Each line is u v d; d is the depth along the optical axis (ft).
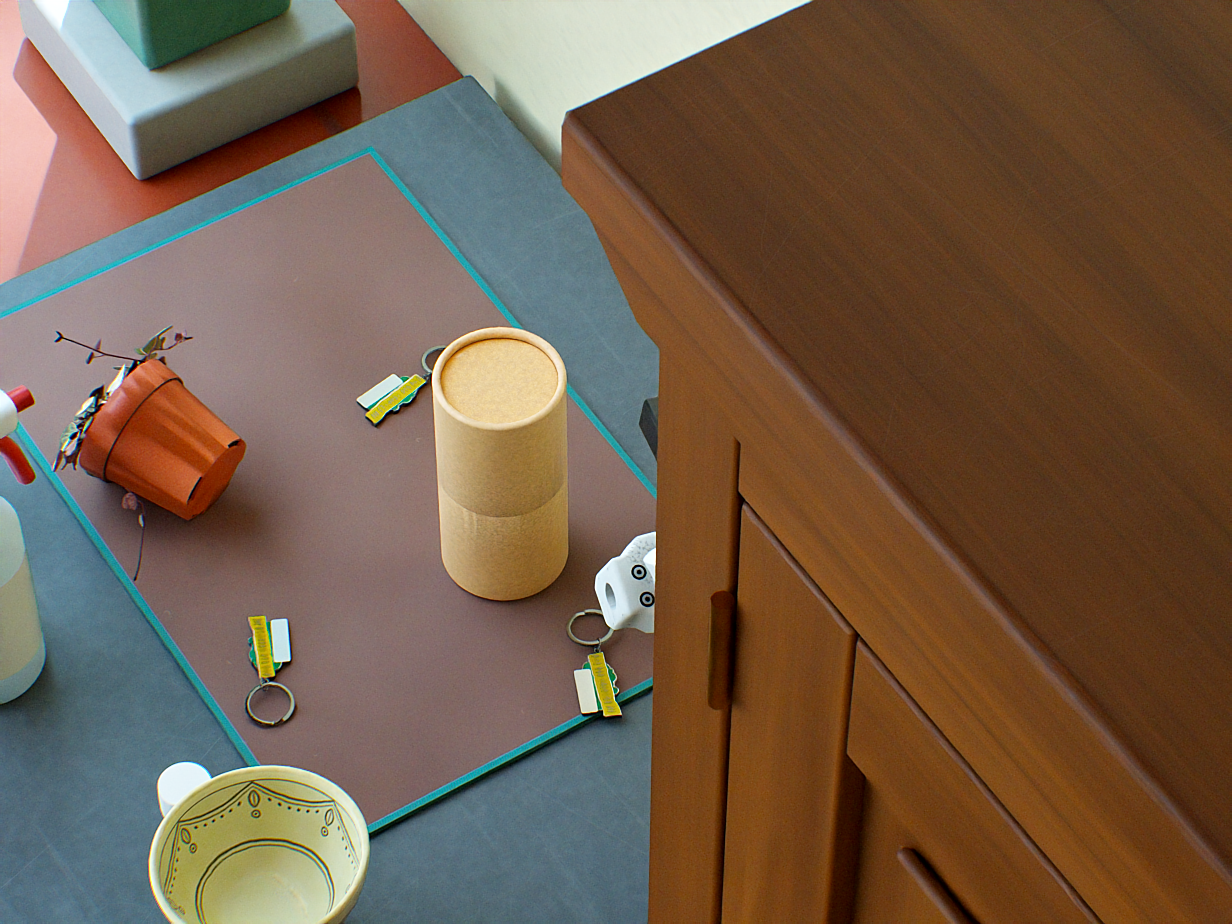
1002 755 3.048
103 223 7.828
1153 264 2.998
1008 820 3.101
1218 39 3.162
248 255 7.576
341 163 7.741
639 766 6.795
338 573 7.059
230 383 7.359
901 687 3.184
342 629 6.975
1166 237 3.017
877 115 3.105
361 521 7.139
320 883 6.461
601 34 7.360
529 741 6.814
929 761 3.189
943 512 2.837
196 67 7.845
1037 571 2.801
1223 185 3.054
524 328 7.469
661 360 3.326
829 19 3.177
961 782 3.148
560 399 6.657
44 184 7.899
